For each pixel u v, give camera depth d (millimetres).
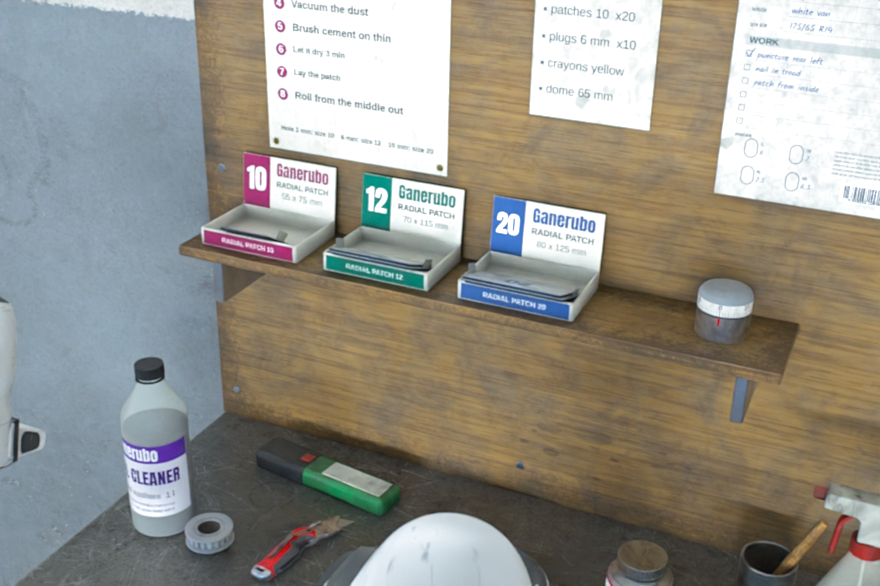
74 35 1654
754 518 1450
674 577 1437
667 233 1349
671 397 1433
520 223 1413
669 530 1513
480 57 1363
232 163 1585
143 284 1791
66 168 1764
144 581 1410
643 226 1358
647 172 1330
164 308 1792
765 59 1221
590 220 1373
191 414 1860
